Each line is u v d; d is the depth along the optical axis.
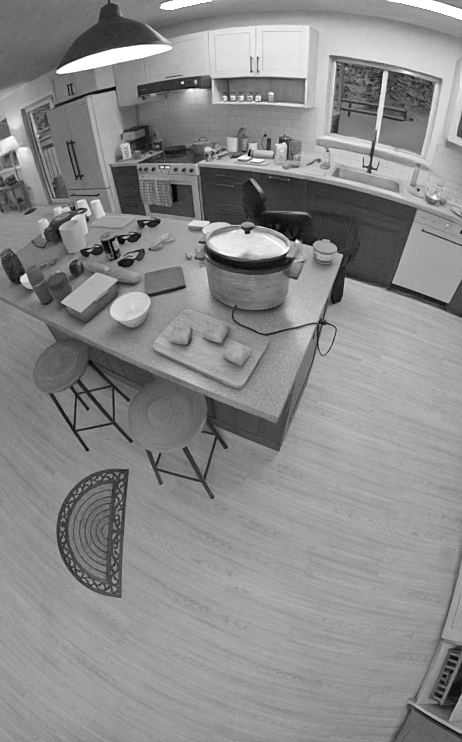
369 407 1.835
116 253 1.278
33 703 0.532
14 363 2.067
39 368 1.229
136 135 2.574
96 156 2.518
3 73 1.419
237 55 1.685
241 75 1.826
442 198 1.884
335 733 0.597
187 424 1.071
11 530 1.248
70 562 1.194
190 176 2.476
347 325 2.300
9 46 0.861
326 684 0.822
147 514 1.420
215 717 0.703
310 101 1.945
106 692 0.729
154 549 1.301
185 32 1.764
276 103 1.961
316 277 1.188
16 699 0.504
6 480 1.448
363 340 2.200
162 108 2.546
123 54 0.642
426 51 1.257
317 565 1.254
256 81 2.046
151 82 2.063
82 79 1.924
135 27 0.448
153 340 0.973
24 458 1.563
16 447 1.605
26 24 0.663
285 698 0.783
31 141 3.450
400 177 2.250
